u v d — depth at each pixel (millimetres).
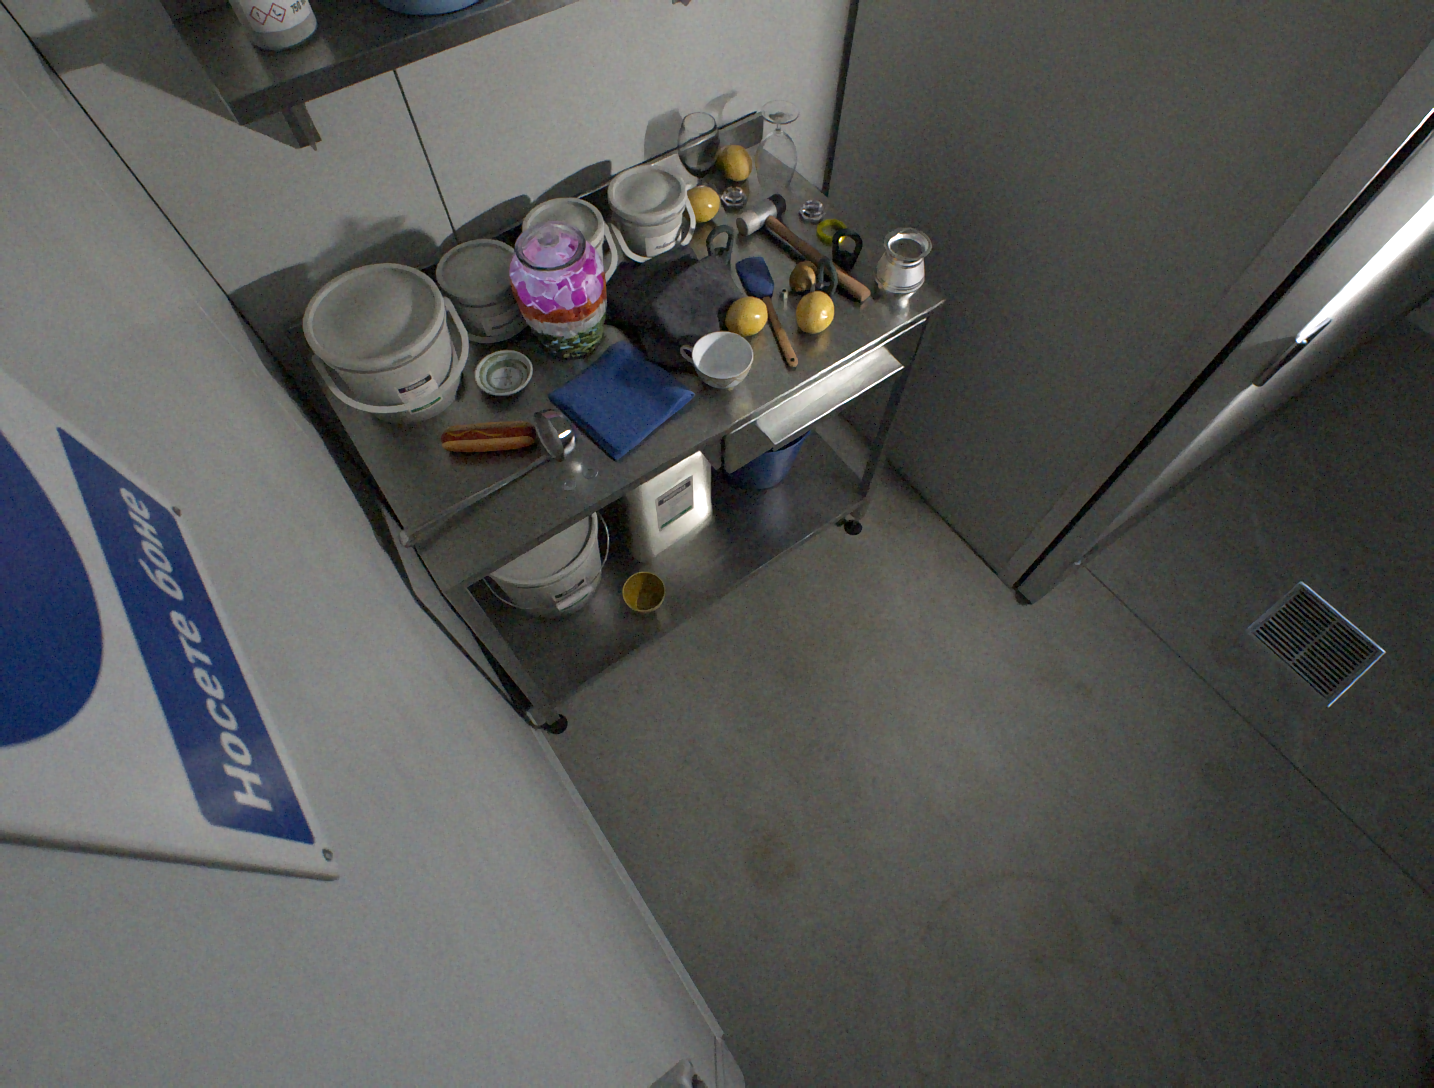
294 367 1319
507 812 750
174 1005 169
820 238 1415
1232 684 1915
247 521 478
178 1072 159
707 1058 1123
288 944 228
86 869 169
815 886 1697
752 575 1861
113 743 198
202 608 311
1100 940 1647
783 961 1628
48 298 375
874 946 1642
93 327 416
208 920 199
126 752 202
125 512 296
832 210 1455
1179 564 2074
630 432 1196
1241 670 1932
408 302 1124
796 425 1311
